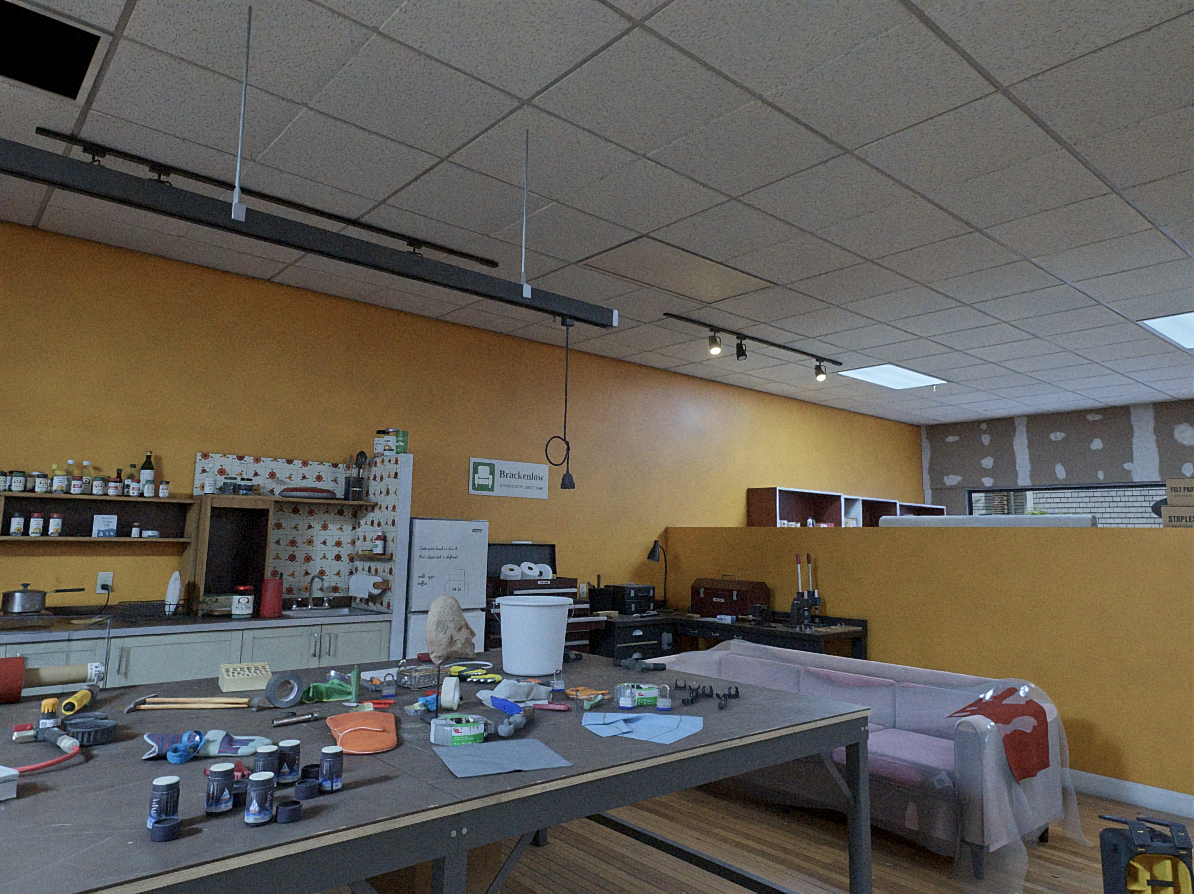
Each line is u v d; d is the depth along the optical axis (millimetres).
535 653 2931
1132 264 4560
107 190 2158
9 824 1398
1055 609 4815
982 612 5131
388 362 5633
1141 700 4453
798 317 5707
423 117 3102
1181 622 4351
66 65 2836
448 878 1521
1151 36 2563
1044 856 3640
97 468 4429
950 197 3724
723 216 3974
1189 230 4078
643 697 2453
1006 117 3036
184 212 2279
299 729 2083
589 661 3329
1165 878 2947
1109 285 4925
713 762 2025
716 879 3285
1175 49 2628
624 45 2631
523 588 5806
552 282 5034
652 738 2043
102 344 4496
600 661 3335
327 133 3244
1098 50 2643
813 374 7597
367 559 5174
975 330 5975
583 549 6663
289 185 3730
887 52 2648
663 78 2811
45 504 4258
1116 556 4605
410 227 4197
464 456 5977
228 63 2787
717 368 7414
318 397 5278
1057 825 4053
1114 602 4591
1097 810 4308
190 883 1235
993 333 6050
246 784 1537
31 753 1840
